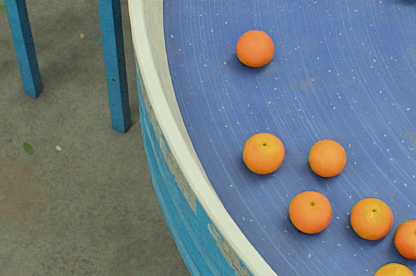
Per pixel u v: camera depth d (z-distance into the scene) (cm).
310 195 139.1
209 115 153.9
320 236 141.1
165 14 166.6
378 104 155.8
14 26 229.3
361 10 168.1
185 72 159.0
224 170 147.8
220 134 151.7
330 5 168.7
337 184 146.5
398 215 143.4
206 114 154.0
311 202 138.2
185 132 151.1
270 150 143.5
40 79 252.0
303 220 137.7
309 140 151.3
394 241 137.9
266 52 156.0
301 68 159.9
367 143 151.1
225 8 167.7
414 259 137.2
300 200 138.8
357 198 145.1
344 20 166.6
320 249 139.8
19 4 222.5
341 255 139.3
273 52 158.1
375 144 151.0
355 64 160.7
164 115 139.0
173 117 139.6
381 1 169.6
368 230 137.1
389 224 137.8
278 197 145.0
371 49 162.8
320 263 138.5
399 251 137.2
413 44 163.7
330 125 153.1
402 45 163.5
